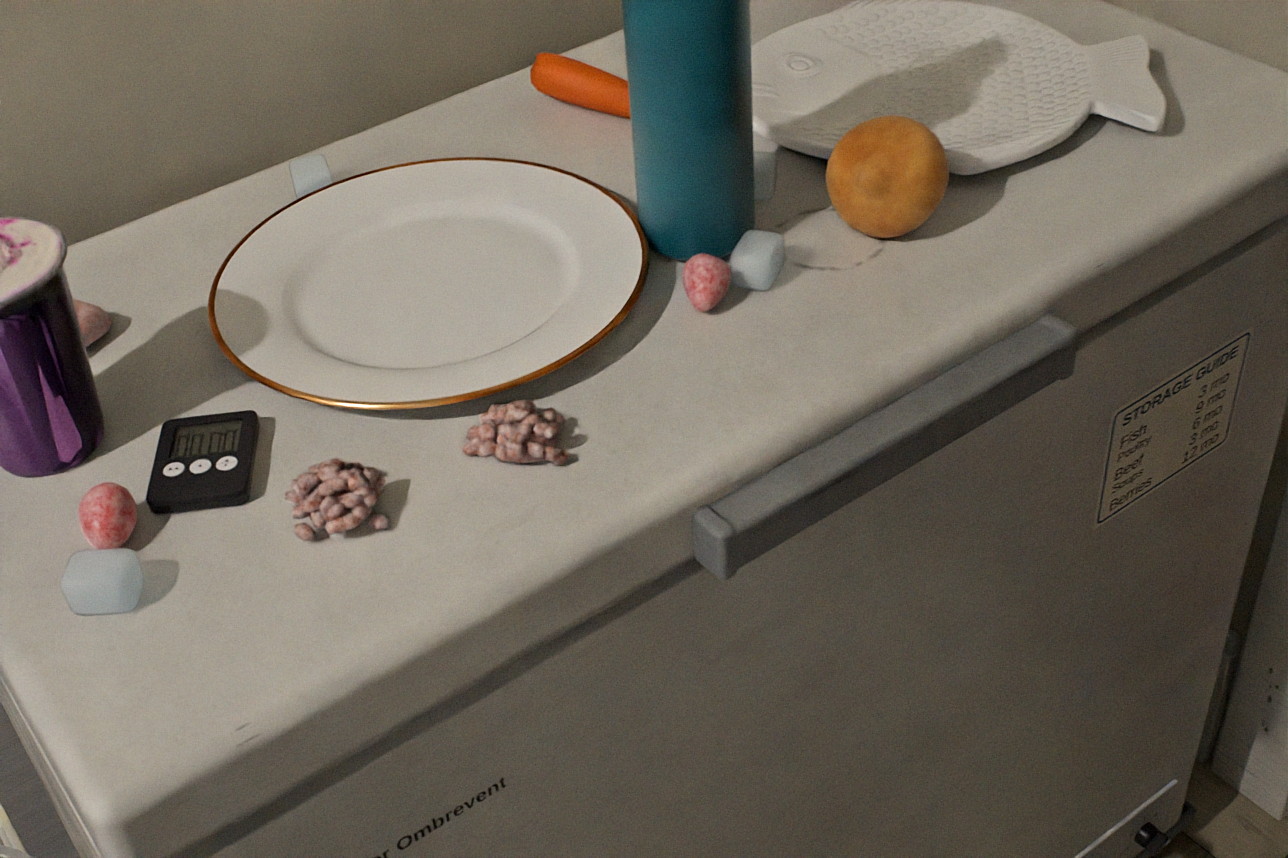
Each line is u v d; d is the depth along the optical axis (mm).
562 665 818
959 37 1142
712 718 932
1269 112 1047
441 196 1020
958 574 1025
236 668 728
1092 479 1072
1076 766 1313
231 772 704
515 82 1168
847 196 940
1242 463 1209
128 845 689
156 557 792
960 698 1118
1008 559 1057
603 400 862
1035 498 1037
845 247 961
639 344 900
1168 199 974
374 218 1010
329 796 758
